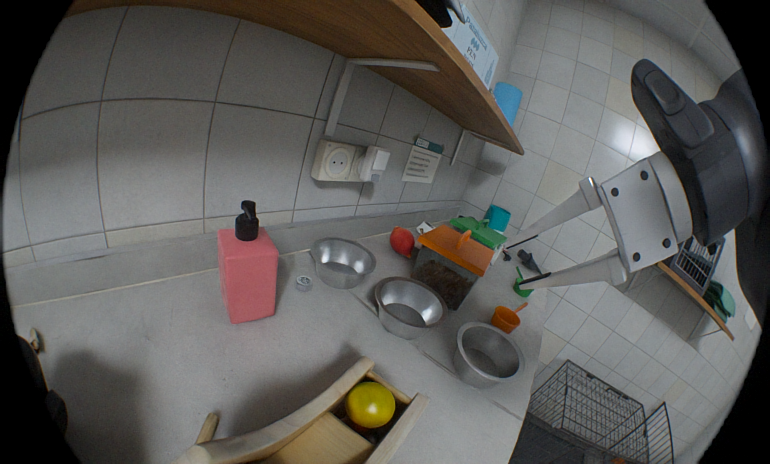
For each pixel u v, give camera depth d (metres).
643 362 0.649
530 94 0.992
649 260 0.089
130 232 0.230
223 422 0.164
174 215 0.293
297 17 0.221
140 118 0.184
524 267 0.944
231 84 0.276
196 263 0.342
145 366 0.157
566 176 0.954
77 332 0.095
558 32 0.790
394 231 0.680
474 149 1.120
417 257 0.717
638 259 0.096
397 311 0.463
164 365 0.178
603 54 0.666
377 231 0.761
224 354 0.246
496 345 0.400
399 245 0.663
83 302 0.136
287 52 0.313
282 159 0.421
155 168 0.237
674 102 0.051
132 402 0.104
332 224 0.588
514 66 1.006
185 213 0.309
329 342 0.343
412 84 0.483
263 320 0.331
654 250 0.086
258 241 0.297
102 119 0.128
